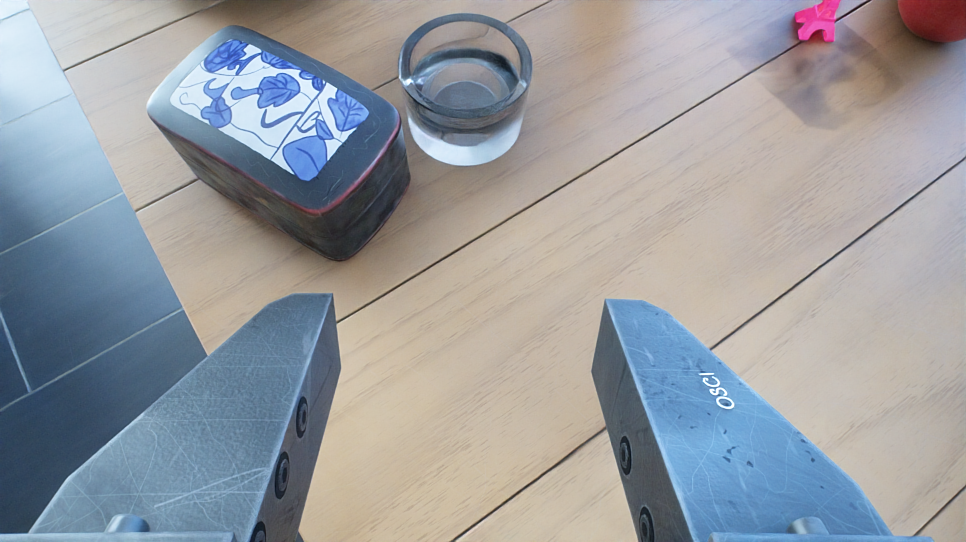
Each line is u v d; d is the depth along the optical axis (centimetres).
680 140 34.3
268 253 31.0
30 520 94.5
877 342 29.7
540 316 29.9
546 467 27.1
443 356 29.0
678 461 10.4
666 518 10.2
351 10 37.8
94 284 110.6
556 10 38.1
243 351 12.5
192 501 9.3
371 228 30.4
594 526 26.1
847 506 9.7
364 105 27.3
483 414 27.9
